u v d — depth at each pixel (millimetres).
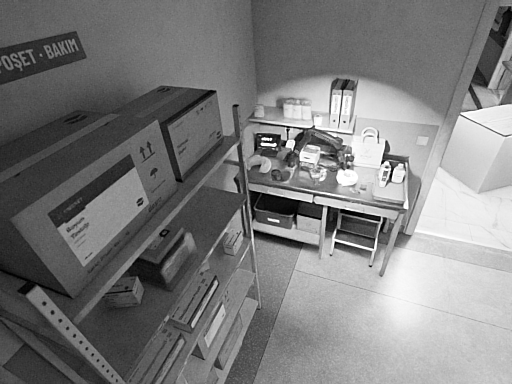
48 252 693
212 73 1978
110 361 1010
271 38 2419
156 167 1005
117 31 1236
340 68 2362
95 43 1153
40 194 666
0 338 1021
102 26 1168
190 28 1678
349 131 2316
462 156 3641
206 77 1919
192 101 1198
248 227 1885
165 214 1038
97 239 821
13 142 885
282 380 2054
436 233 3068
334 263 2828
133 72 1353
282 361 2153
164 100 1221
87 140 874
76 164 764
